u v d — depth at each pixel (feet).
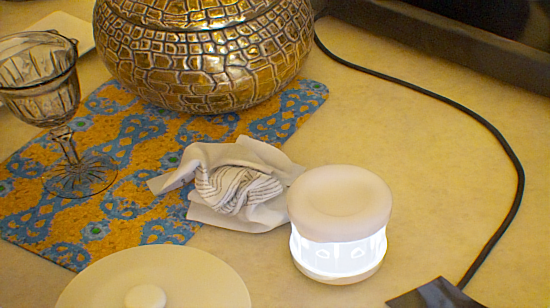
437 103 2.605
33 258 2.224
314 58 2.790
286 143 2.502
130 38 2.217
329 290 2.112
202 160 2.202
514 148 2.450
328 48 2.826
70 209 2.329
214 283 1.658
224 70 2.229
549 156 2.421
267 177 2.193
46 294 2.138
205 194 2.195
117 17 2.232
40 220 2.304
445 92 2.641
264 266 2.175
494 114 2.558
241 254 2.206
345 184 1.984
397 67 2.739
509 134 2.493
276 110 2.592
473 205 2.297
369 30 2.820
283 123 2.548
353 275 2.067
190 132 2.536
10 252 2.242
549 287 2.093
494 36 2.547
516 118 2.542
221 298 1.632
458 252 2.183
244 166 2.326
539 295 2.077
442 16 2.631
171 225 2.272
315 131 2.535
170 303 1.619
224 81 2.255
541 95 2.613
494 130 2.484
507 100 2.602
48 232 2.271
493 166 2.401
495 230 2.231
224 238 2.248
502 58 2.532
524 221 2.249
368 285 2.119
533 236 2.211
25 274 2.187
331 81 2.701
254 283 2.137
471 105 2.592
